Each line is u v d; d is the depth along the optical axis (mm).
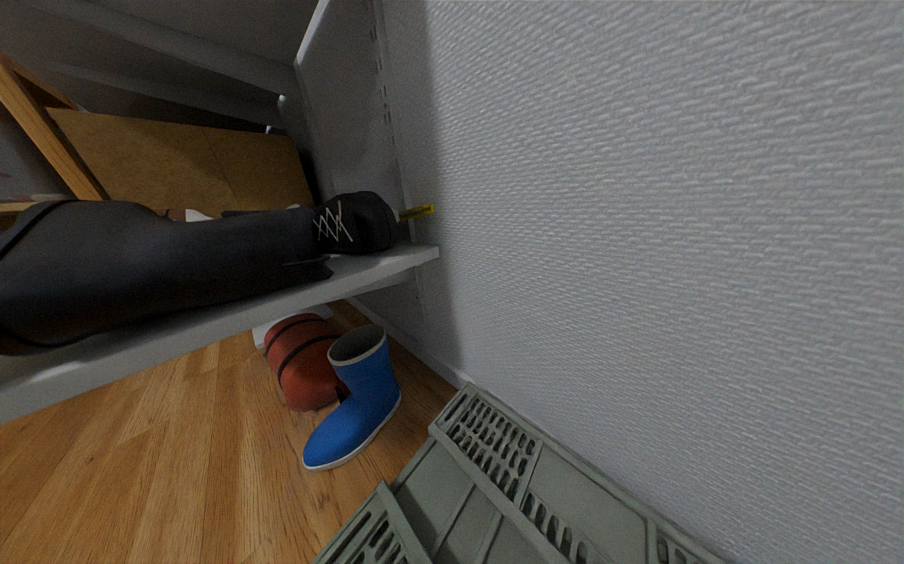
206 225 156
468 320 356
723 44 112
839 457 133
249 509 298
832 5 91
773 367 139
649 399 200
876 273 105
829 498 142
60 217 146
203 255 142
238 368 566
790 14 98
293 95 465
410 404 431
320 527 277
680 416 187
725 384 159
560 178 187
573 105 163
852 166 100
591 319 211
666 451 206
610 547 199
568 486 241
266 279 168
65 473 359
